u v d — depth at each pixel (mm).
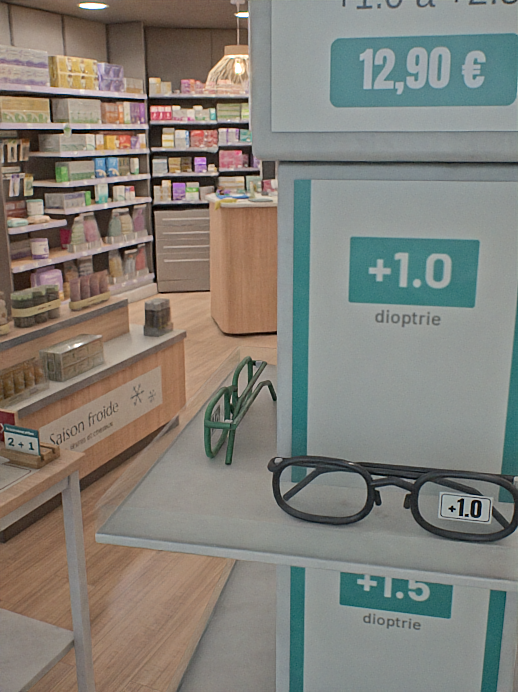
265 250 5571
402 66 368
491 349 407
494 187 385
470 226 393
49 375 3110
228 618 640
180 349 3880
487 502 379
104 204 6358
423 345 415
